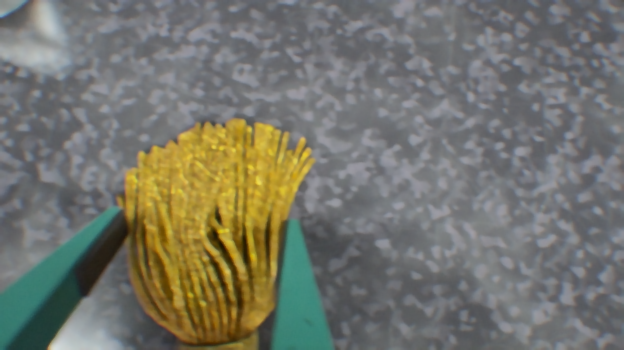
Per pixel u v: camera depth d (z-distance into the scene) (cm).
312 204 16.4
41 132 16.5
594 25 18.1
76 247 12.7
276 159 16.6
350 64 17.4
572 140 17.2
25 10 17.3
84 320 15.4
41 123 16.6
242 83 17.1
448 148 16.9
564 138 17.2
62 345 15.3
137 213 16.1
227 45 17.4
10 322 10.1
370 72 17.4
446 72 17.5
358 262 16.1
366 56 17.5
